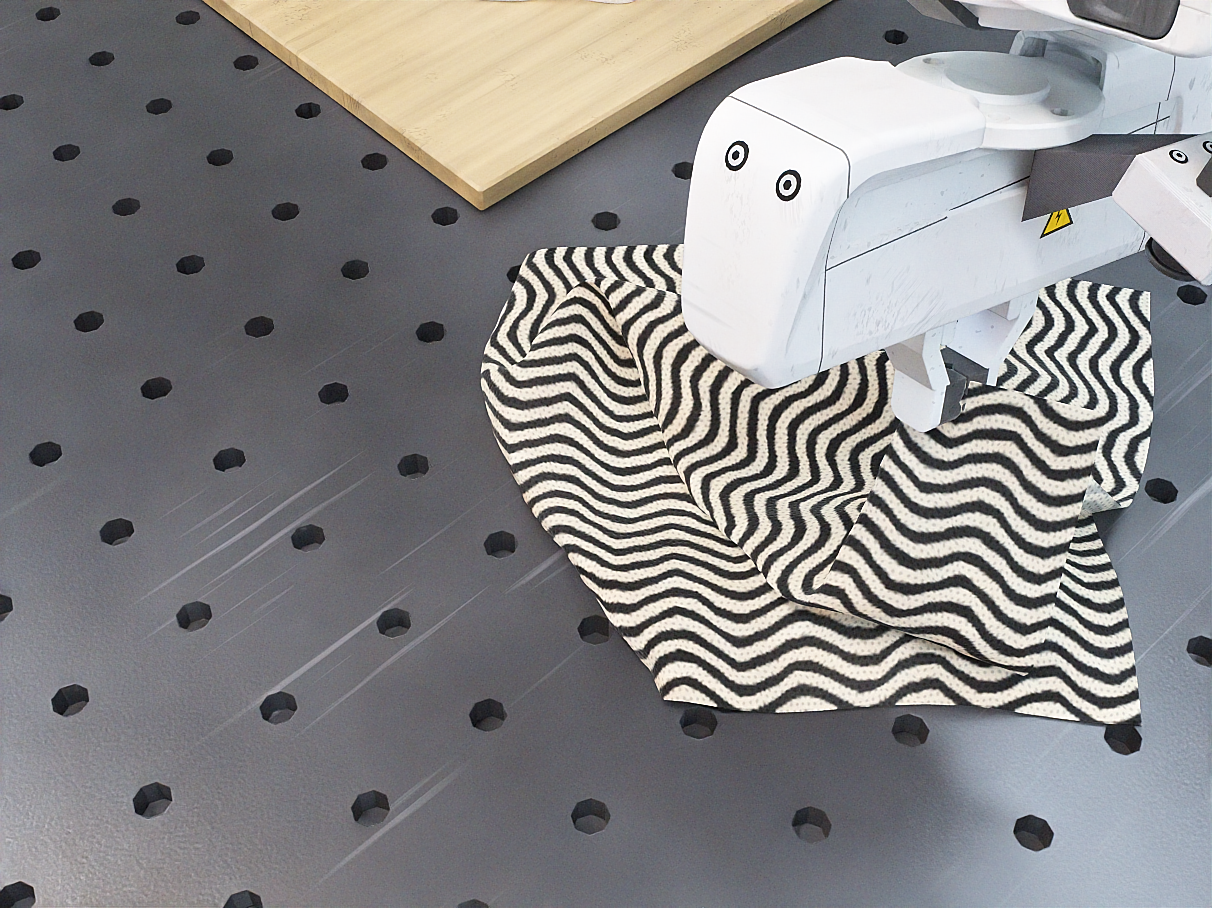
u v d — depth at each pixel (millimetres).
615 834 490
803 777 503
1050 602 506
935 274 440
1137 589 552
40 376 615
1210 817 495
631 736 513
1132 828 492
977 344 499
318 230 671
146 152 704
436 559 559
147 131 714
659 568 541
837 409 588
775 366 416
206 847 486
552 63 726
